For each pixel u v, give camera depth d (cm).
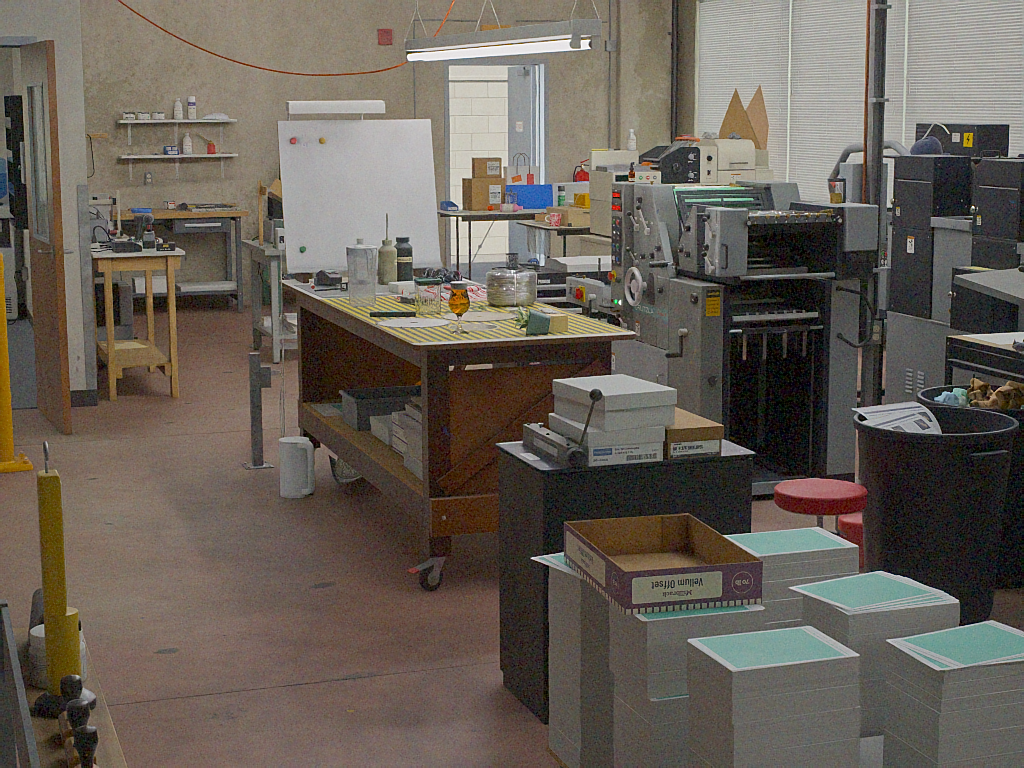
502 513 530.5
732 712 368.1
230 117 1531.5
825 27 1389.3
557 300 1016.6
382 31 1559.9
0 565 683.9
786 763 374.3
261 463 867.0
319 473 851.1
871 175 801.5
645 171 1135.7
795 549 466.2
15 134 1295.5
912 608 416.2
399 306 732.5
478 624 604.1
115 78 1494.4
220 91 1525.2
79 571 674.7
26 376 1158.6
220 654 572.5
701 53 1608.7
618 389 502.3
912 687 390.7
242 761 479.2
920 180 897.1
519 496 514.3
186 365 1203.3
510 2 1598.1
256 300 1270.3
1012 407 643.5
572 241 1653.9
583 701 444.0
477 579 661.1
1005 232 809.3
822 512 575.6
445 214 1435.6
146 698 530.3
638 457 499.6
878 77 794.9
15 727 219.1
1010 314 807.2
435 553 641.4
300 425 847.8
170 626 603.3
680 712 407.0
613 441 495.9
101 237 1123.3
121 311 1181.2
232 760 479.9
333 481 833.0
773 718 371.6
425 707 521.5
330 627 601.5
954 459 581.5
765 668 369.1
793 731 373.7
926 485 585.1
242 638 589.5
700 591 410.6
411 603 629.8
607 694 445.8
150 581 660.3
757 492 784.3
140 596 640.2
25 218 1307.1
